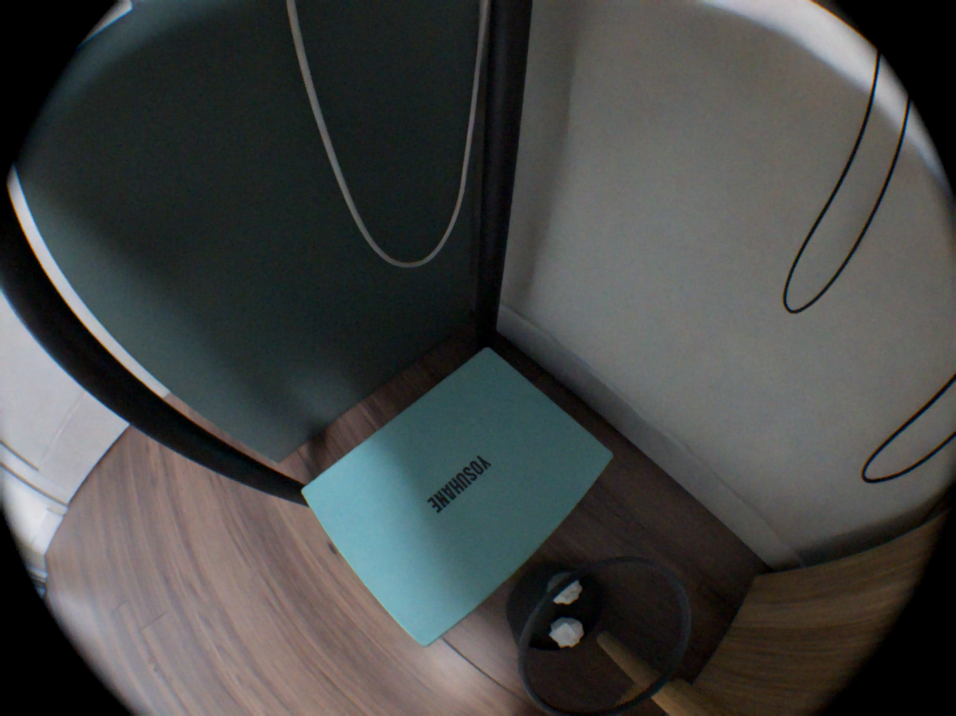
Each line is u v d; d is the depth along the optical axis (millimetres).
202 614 260
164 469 427
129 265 143
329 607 346
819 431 215
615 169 300
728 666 182
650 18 136
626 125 252
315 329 393
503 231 367
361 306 436
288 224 271
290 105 184
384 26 176
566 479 380
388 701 246
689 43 132
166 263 179
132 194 113
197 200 174
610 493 491
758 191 183
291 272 311
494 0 144
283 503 447
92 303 116
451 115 319
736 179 196
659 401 454
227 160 175
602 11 161
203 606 272
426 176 366
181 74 81
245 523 408
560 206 397
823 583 140
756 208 195
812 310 186
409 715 230
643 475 508
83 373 77
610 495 488
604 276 412
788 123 113
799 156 123
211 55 90
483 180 317
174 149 125
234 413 349
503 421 430
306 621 321
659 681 135
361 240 361
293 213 268
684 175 240
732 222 226
